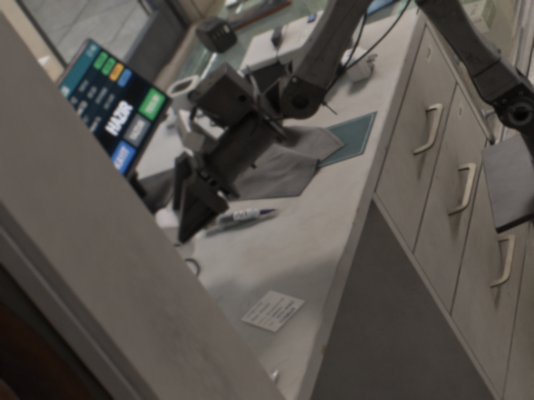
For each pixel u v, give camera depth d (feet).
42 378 4.179
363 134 6.924
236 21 8.928
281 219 6.602
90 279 4.141
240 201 6.943
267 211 6.667
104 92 7.193
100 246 4.230
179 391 4.409
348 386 7.392
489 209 8.034
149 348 4.322
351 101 7.295
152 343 4.344
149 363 4.301
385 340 7.140
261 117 6.173
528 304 8.217
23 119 4.052
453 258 7.309
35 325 4.195
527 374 7.876
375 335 7.127
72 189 4.178
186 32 18.730
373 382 7.349
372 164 6.663
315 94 6.166
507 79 6.277
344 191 6.546
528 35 9.756
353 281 6.908
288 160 6.988
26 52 4.151
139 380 4.263
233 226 6.763
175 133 7.998
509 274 7.707
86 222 4.198
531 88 6.390
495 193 6.621
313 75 6.107
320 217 6.449
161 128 8.150
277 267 6.258
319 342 5.687
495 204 6.543
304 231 6.411
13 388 4.264
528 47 9.675
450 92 7.957
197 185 6.123
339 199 6.506
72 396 4.240
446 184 7.505
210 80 6.143
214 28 8.580
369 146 6.798
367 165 6.651
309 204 6.597
